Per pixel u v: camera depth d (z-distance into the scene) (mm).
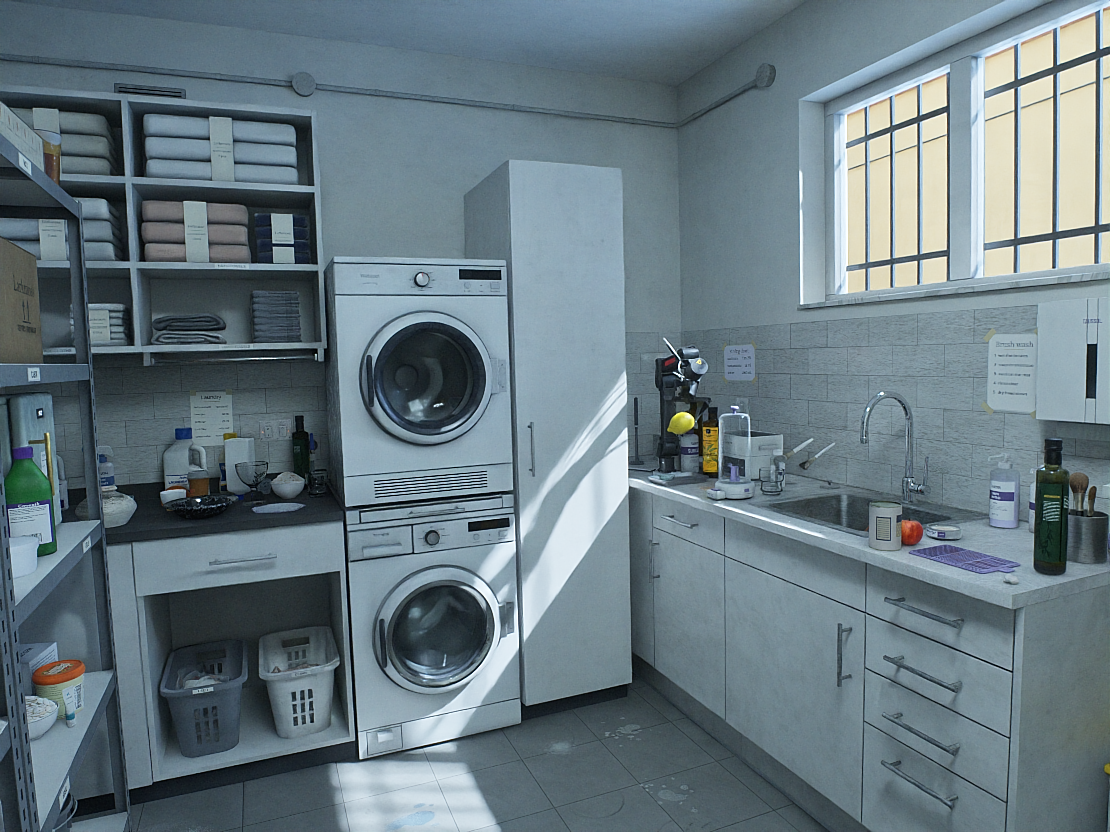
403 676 2462
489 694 2638
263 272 2589
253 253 2786
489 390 2527
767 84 2847
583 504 2735
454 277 2493
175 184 2395
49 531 1610
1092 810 1553
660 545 2740
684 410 3567
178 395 2722
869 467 2489
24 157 1449
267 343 2537
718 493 2384
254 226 2578
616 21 2786
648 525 2819
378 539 2445
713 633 2439
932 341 2225
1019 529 1890
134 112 2434
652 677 2986
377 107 2949
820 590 1950
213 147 2450
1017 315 1965
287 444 2885
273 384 2851
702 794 2245
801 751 2052
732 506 2291
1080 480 1636
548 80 3227
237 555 2279
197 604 2772
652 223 3474
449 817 2165
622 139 3386
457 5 2622
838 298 2753
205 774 2323
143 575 2177
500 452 2600
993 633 1478
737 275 3129
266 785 2348
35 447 1699
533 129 3214
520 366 2605
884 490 2433
